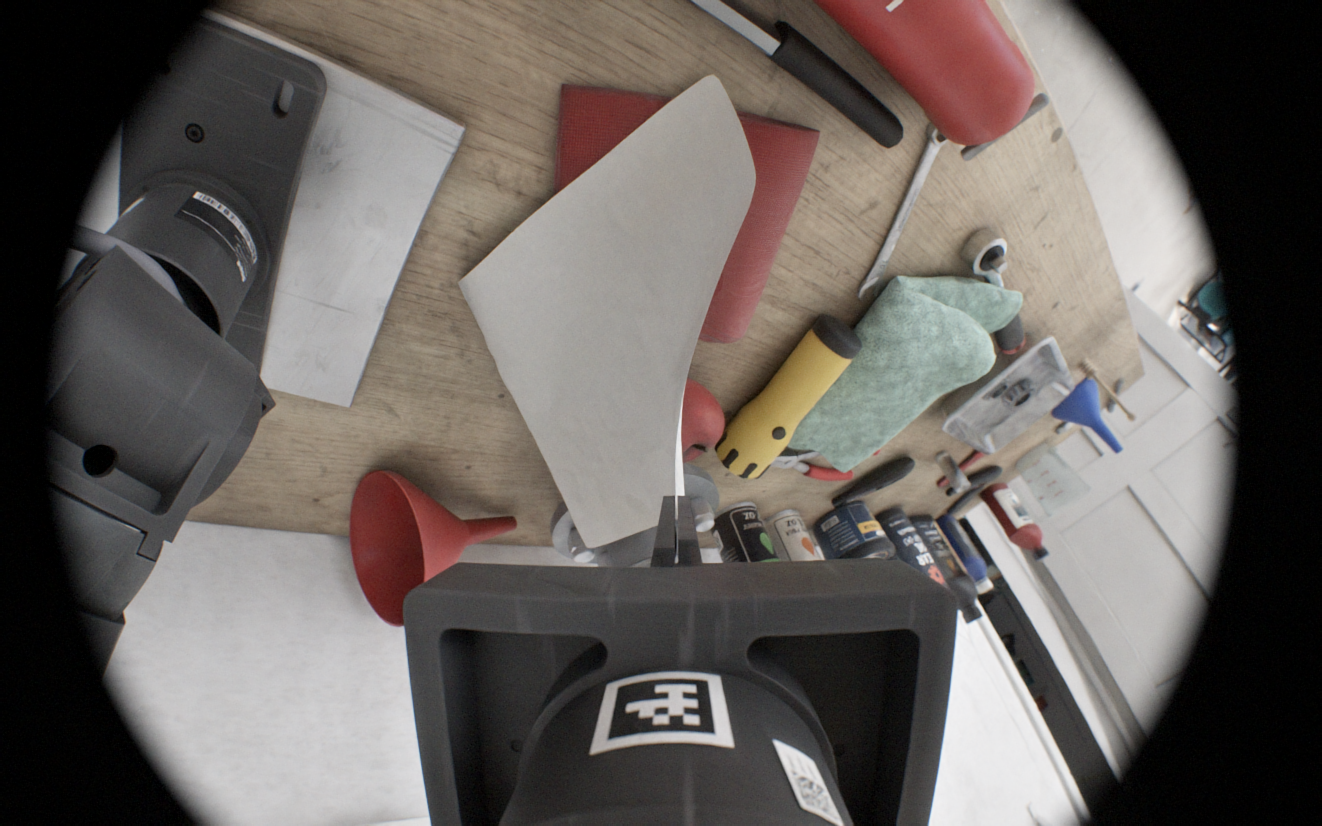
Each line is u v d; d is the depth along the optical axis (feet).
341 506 1.240
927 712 0.241
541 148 0.708
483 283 0.801
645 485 1.040
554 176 0.738
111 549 0.296
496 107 0.642
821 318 1.137
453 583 0.275
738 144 0.690
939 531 2.780
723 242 0.725
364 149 0.599
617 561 1.299
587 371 0.990
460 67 0.585
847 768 0.287
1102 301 1.527
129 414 0.318
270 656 1.042
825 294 1.126
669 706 0.209
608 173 0.741
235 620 1.043
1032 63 0.750
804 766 0.185
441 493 1.318
